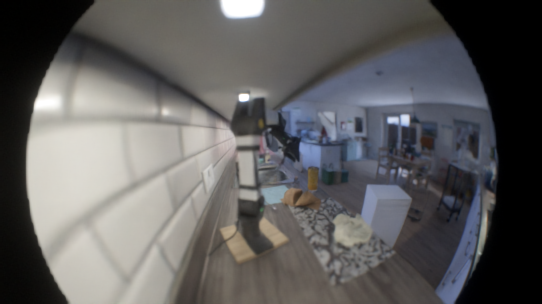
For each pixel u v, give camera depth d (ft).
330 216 1.848
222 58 0.667
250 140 1.330
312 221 1.802
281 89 1.452
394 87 6.700
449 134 4.801
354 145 16.672
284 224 1.816
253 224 1.461
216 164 2.593
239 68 0.845
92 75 0.175
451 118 4.107
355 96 11.914
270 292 0.877
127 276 0.298
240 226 1.722
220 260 1.241
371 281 0.730
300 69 0.890
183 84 0.945
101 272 0.170
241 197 1.489
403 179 9.104
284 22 0.377
